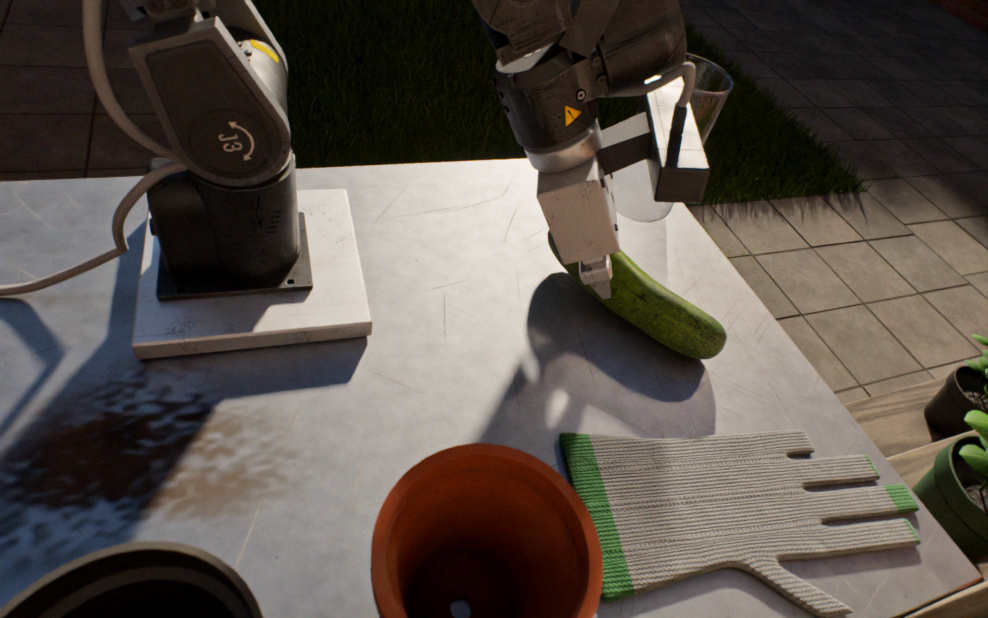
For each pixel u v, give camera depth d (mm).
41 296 396
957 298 2162
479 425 397
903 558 391
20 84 1931
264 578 309
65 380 360
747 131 2661
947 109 3418
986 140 3218
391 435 379
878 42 4004
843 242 2263
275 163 340
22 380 355
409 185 553
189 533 317
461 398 408
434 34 2724
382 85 2368
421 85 2367
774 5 4112
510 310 472
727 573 361
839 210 2418
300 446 362
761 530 378
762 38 3611
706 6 3809
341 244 460
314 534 329
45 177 1679
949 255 2353
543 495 291
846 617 357
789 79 3255
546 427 406
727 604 348
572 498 276
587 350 460
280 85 344
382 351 422
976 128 3306
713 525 374
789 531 382
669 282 533
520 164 612
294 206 400
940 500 656
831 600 356
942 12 4850
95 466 329
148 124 1925
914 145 2994
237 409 370
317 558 321
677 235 583
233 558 313
